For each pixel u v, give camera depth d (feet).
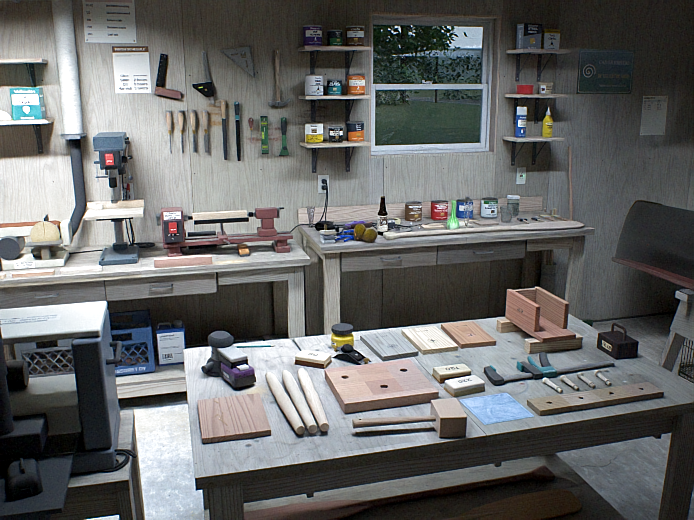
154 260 11.466
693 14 15.253
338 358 7.796
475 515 8.176
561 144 15.206
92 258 12.176
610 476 10.127
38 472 5.574
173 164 13.127
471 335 8.370
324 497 8.712
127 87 12.551
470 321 8.865
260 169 13.592
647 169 15.975
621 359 7.755
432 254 12.883
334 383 6.945
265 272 12.116
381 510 8.435
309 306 14.456
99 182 12.851
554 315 8.306
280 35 13.032
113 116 12.618
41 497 5.436
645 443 11.045
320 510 8.337
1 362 5.562
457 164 14.672
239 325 14.311
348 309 14.870
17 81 12.036
